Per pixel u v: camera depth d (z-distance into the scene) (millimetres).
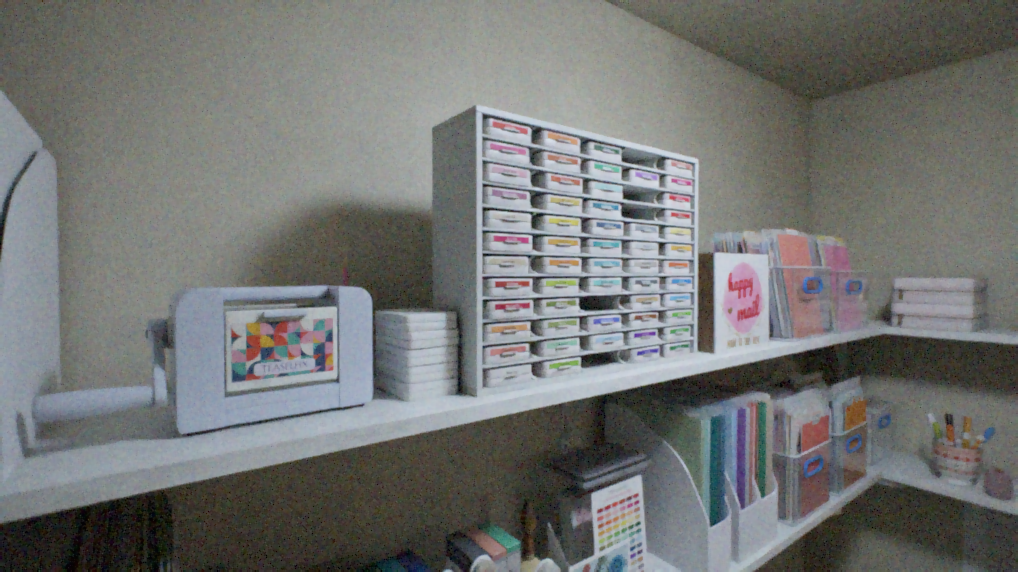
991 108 1293
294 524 684
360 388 515
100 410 381
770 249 1072
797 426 1056
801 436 1043
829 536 1616
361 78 731
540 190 612
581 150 679
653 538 920
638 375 693
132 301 573
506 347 587
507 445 906
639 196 800
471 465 859
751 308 924
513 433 914
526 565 793
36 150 477
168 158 591
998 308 1287
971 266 1329
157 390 404
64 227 536
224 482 632
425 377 553
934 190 1389
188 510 609
